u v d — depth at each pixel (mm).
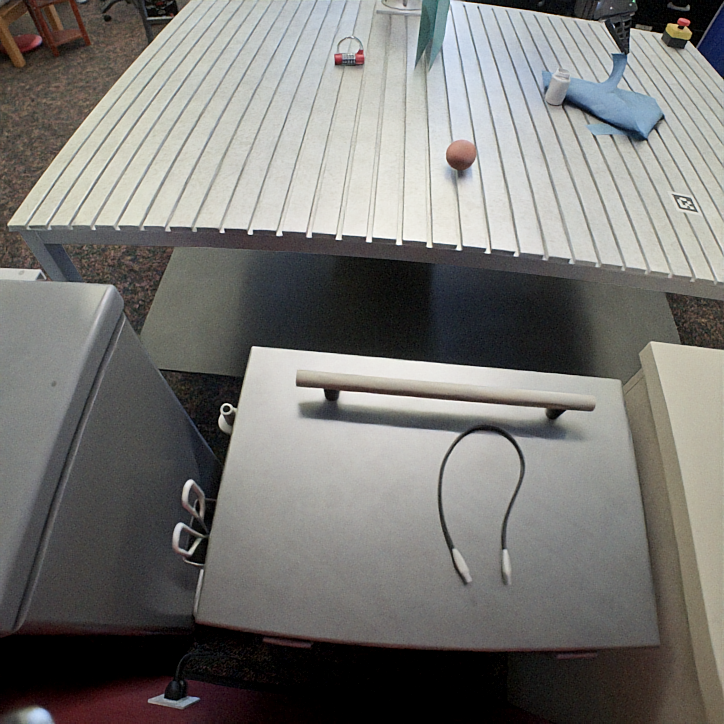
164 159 895
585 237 812
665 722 540
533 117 1029
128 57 2984
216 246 843
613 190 896
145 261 1904
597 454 664
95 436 661
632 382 780
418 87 1074
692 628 513
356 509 616
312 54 1187
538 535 601
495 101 1058
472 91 1079
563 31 1369
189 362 1384
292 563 576
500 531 604
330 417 684
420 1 1341
